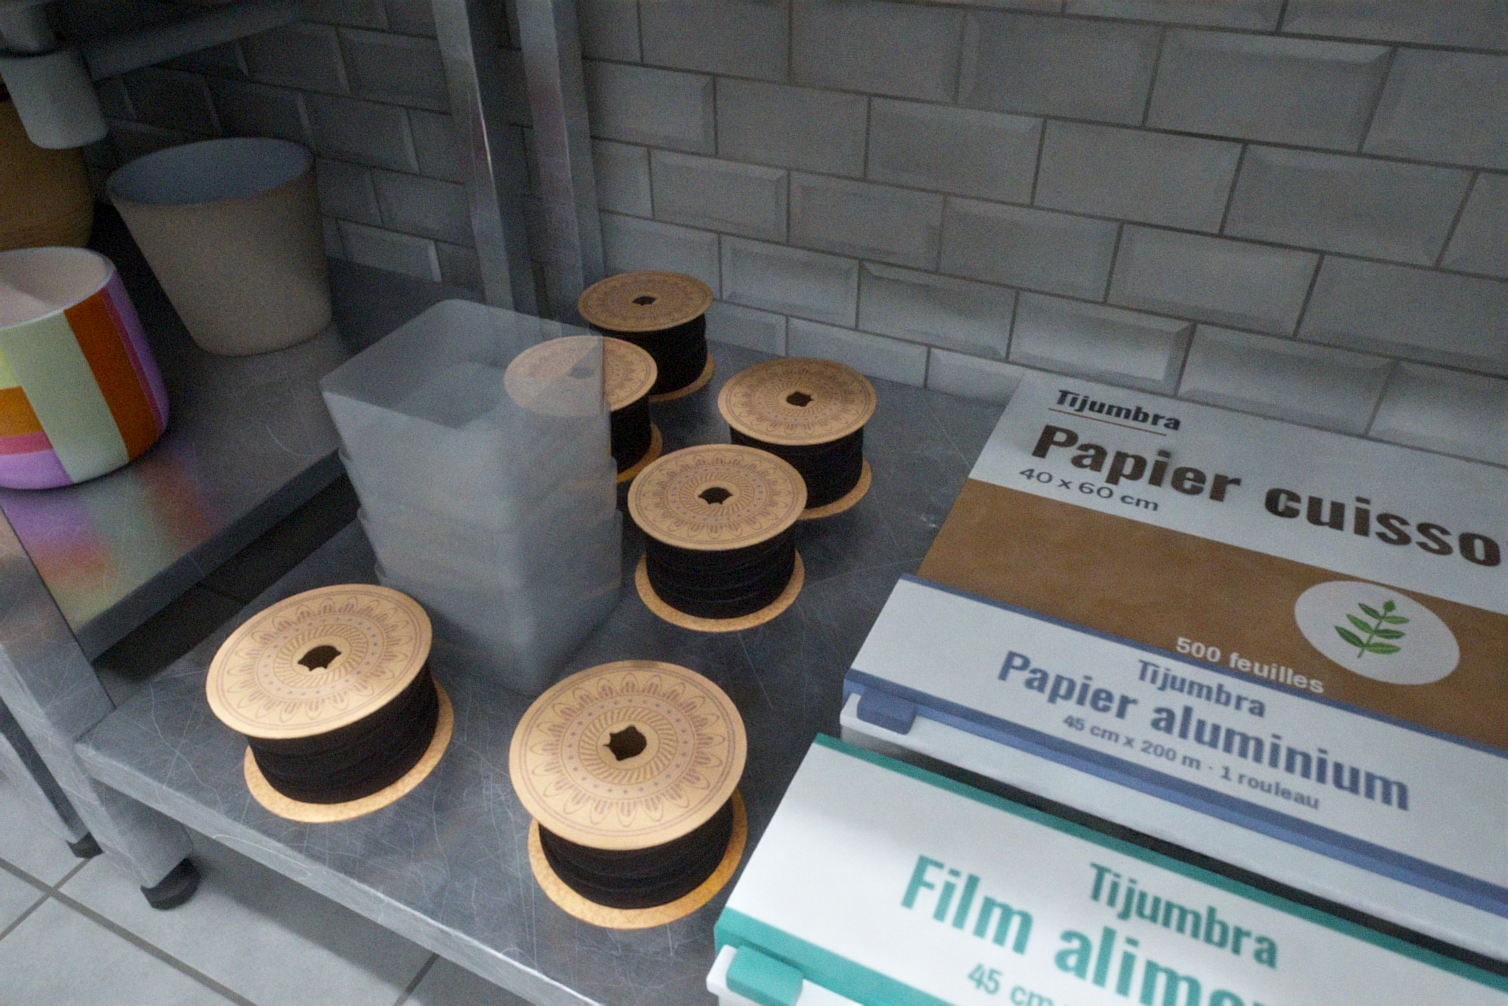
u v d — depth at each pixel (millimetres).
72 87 893
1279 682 613
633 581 783
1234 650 633
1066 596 673
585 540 822
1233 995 421
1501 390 809
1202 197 826
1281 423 826
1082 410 846
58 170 1045
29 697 640
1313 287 827
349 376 1046
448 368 1059
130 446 913
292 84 1185
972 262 941
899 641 604
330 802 621
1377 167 763
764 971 424
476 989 744
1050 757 545
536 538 825
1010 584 683
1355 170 770
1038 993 422
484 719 679
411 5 1054
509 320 1135
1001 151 875
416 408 1031
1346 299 821
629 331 935
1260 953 435
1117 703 565
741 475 761
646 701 591
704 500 737
